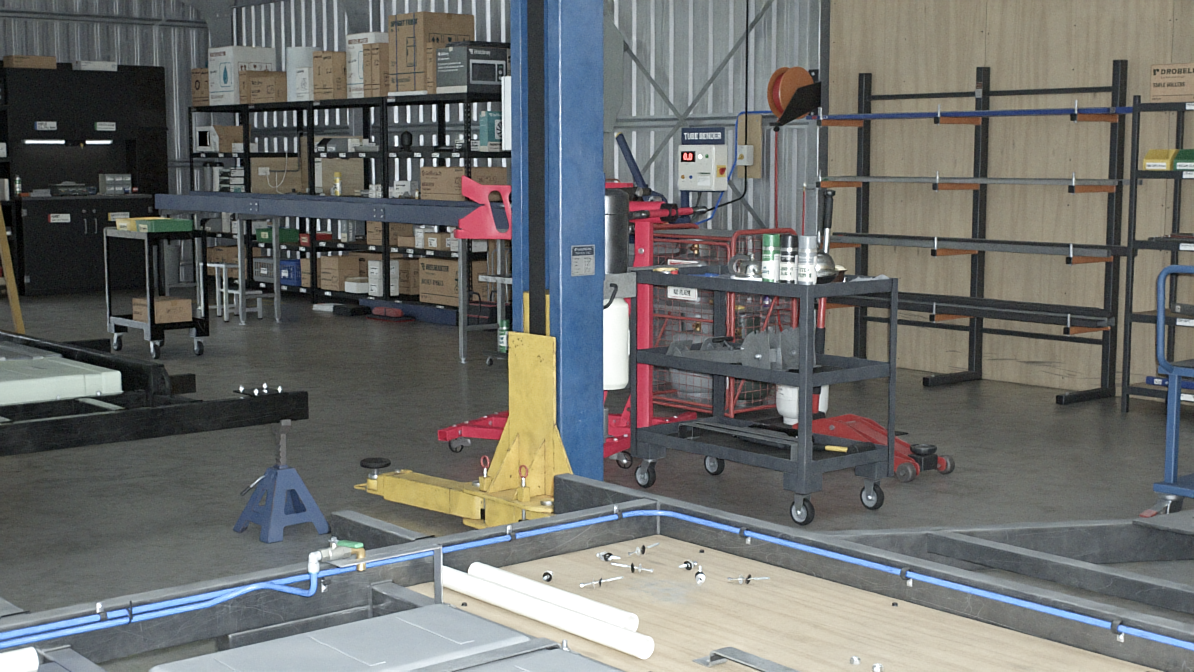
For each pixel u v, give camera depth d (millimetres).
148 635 2839
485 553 3315
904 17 9722
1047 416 8128
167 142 16690
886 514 5915
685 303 8403
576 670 2515
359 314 13259
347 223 13923
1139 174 8074
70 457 7042
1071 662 2709
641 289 6936
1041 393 8911
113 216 15577
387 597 3091
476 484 5649
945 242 9156
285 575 3010
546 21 5599
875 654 2754
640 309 6948
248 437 7538
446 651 2612
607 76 5493
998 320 9364
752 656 2640
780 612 3007
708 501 6139
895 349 5906
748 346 5937
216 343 11306
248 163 15037
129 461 6949
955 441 7421
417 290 13684
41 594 4845
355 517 3465
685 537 3564
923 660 2721
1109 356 8726
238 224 12457
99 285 15549
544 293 5478
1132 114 8082
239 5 16658
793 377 5652
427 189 12789
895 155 9859
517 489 5410
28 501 6147
